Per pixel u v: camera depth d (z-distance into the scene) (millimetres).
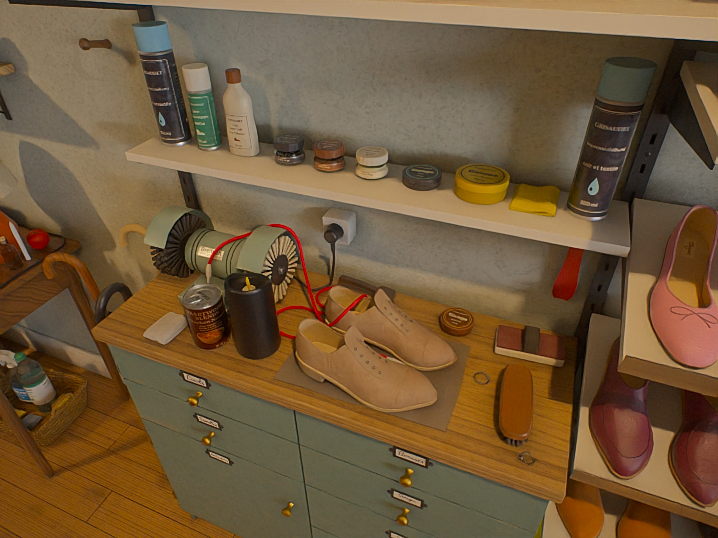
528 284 1023
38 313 2008
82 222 1526
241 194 1198
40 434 1728
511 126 858
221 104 1072
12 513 1599
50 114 1306
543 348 954
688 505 745
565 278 964
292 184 908
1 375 1965
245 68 999
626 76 657
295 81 972
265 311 914
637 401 792
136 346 1009
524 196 845
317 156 928
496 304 1084
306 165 970
